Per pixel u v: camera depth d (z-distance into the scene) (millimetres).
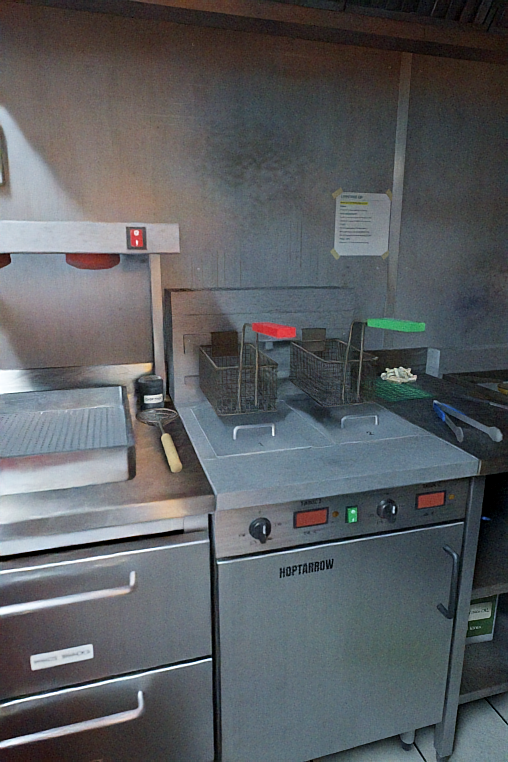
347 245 1747
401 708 1244
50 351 1557
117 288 1569
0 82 1362
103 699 997
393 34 1531
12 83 1370
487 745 1402
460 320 1950
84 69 1409
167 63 1463
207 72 1499
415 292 1866
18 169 1421
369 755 1374
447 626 1223
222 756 1120
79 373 1579
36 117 1404
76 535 951
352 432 1271
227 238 1628
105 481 983
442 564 1172
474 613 1448
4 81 1364
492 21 1579
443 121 1742
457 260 1885
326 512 1049
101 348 1597
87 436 1199
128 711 975
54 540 941
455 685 1286
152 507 916
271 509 1013
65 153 1444
